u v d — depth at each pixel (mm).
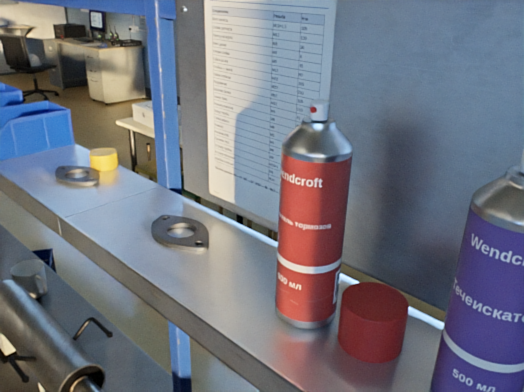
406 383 426
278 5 539
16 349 1018
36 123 935
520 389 361
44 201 750
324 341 474
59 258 3012
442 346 381
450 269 483
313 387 419
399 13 445
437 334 487
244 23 583
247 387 2095
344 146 421
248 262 603
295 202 434
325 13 499
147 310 2563
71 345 973
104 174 859
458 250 471
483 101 415
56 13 7911
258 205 660
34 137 940
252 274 578
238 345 455
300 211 435
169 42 727
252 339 474
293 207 437
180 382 989
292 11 528
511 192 312
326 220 436
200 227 672
